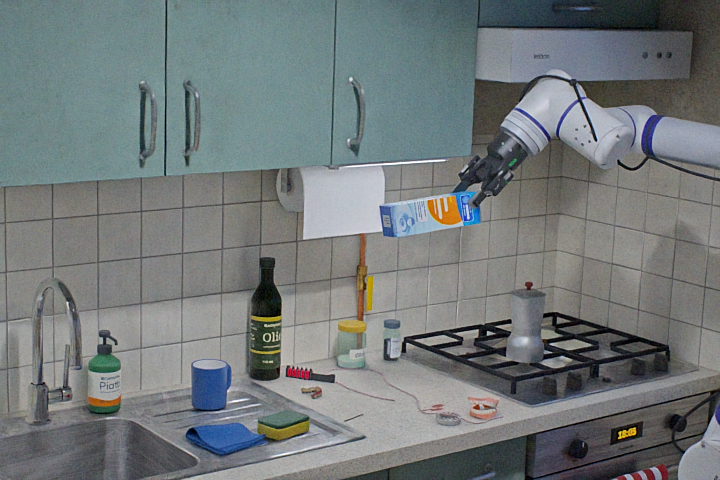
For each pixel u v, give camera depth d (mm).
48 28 2362
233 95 2614
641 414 3137
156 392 2971
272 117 2677
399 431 2768
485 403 2877
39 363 2710
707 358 3319
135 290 2932
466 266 3515
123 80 2466
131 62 2470
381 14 2796
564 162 3656
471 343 3444
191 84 2535
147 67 2491
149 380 2993
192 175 2970
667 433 3208
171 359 3018
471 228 3502
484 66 2959
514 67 2899
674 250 3376
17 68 2340
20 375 2802
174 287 2991
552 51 2959
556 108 2715
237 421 2807
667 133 2713
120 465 2795
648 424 3159
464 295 3528
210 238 3026
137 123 2499
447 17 2905
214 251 3038
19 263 2758
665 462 3223
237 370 3132
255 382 3058
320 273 3230
